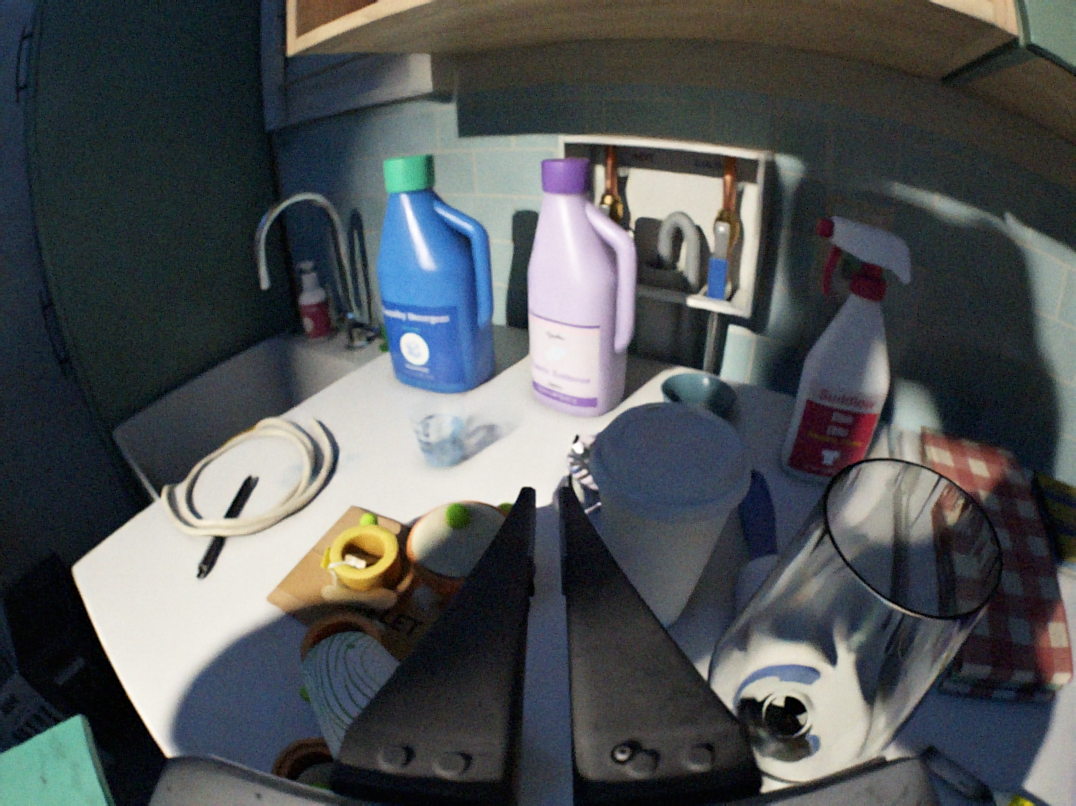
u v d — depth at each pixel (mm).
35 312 772
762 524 361
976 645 220
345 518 423
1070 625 219
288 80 856
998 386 472
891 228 485
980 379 487
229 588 348
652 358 694
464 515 299
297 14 390
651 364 663
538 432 538
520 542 128
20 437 781
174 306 884
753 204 569
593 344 508
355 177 905
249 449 517
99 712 831
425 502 448
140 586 332
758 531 357
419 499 451
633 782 56
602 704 72
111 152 618
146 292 810
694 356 728
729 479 247
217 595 340
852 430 404
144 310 817
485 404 588
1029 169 323
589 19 424
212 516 420
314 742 210
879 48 309
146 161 703
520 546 125
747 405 572
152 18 538
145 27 536
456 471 485
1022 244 375
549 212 477
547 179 463
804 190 528
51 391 868
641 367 656
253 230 1012
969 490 357
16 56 380
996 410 485
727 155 523
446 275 529
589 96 609
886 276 517
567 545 127
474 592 105
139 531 391
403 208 520
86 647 729
